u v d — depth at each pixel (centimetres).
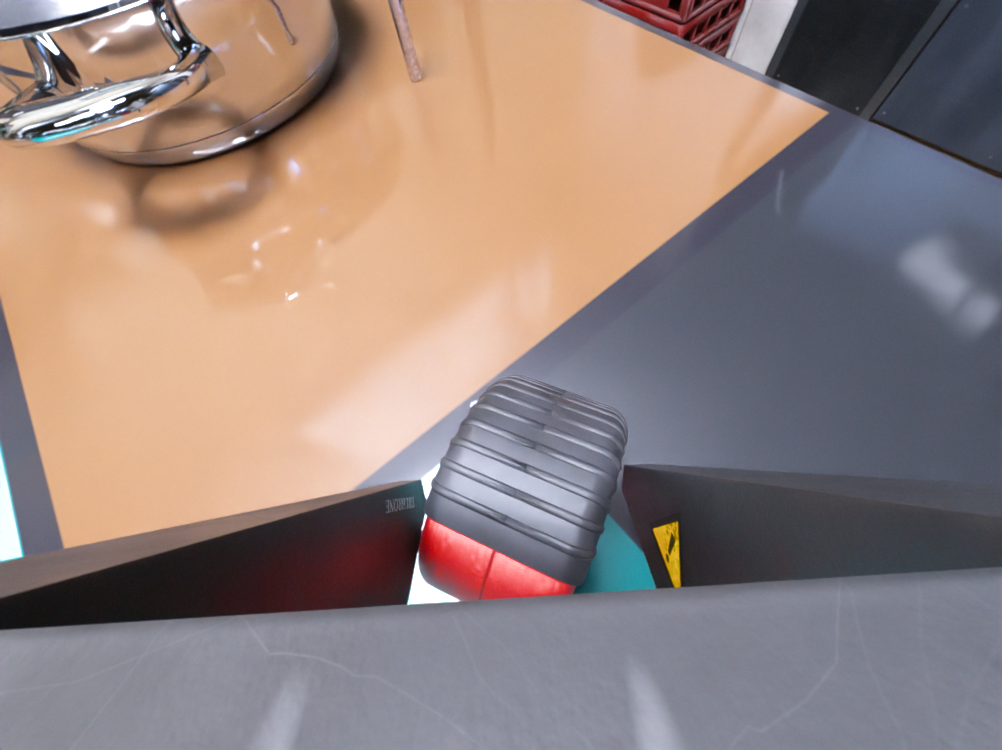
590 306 20.6
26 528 18.3
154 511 18.1
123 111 19.0
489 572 9.1
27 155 31.2
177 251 25.1
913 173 22.3
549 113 27.5
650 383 18.5
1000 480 15.5
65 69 22.3
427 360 20.1
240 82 25.8
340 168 27.1
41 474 19.4
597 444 9.7
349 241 24.1
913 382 17.4
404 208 24.9
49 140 18.8
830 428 16.9
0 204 28.9
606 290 20.9
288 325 21.9
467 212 24.2
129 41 21.9
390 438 18.6
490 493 9.1
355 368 20.3
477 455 9.5
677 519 7.3
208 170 28.3
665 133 25.6
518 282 21.7
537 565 8.7
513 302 21.1
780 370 18.2
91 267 25.2
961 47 116.2
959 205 21.1
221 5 22.9
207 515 17.8
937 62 121.6
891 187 22.0
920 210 21.2
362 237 24.2
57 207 28.1
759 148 24.2
